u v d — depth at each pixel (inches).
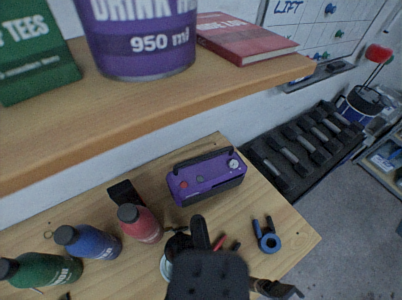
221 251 4.87
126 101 5.92
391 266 45.78
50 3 7.72
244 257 17.44
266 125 36.85
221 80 6.93
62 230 10.46
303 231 19.23
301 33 19.80
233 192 21.83
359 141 37.10
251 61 7.91
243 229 19.23
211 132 27.18
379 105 38.67
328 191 61.10
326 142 33.47
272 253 17.74
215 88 6.58
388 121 58.33
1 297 13.14
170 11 4.99
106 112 5.57
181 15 5.34
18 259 9.97
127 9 4.50
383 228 53.10
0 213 15.27
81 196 20.06
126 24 4.83
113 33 5.05
